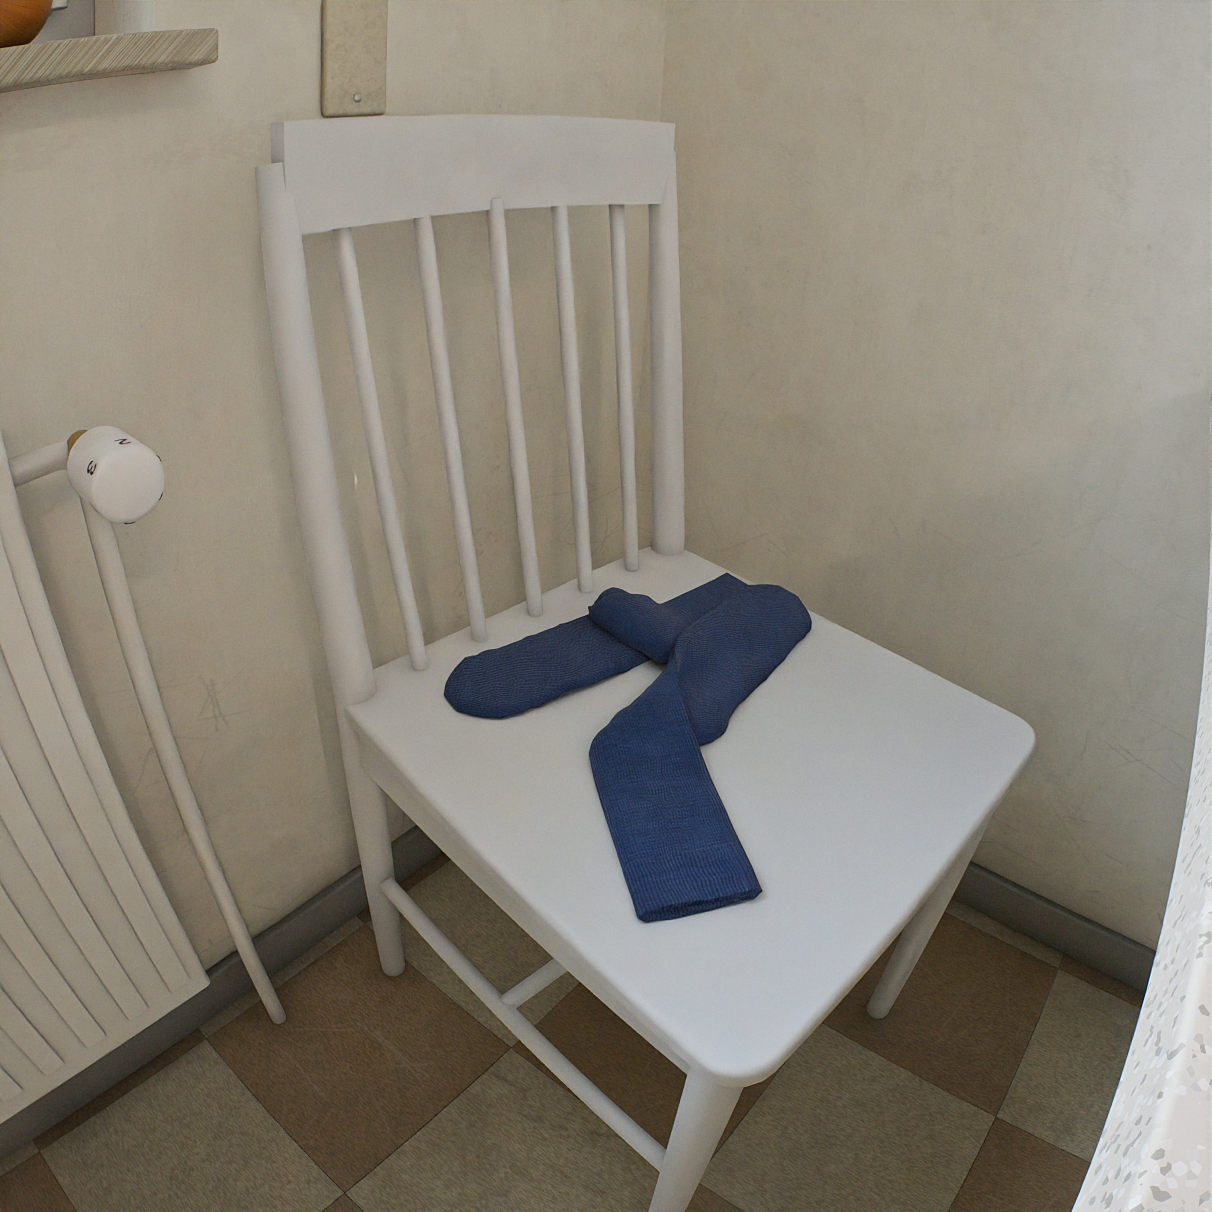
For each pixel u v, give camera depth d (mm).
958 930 977
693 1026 414
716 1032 411
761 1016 420
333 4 511
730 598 760
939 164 703
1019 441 768
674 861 507
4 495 404
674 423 794
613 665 679
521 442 681
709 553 1088
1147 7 505
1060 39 572
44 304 455
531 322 849
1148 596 732
